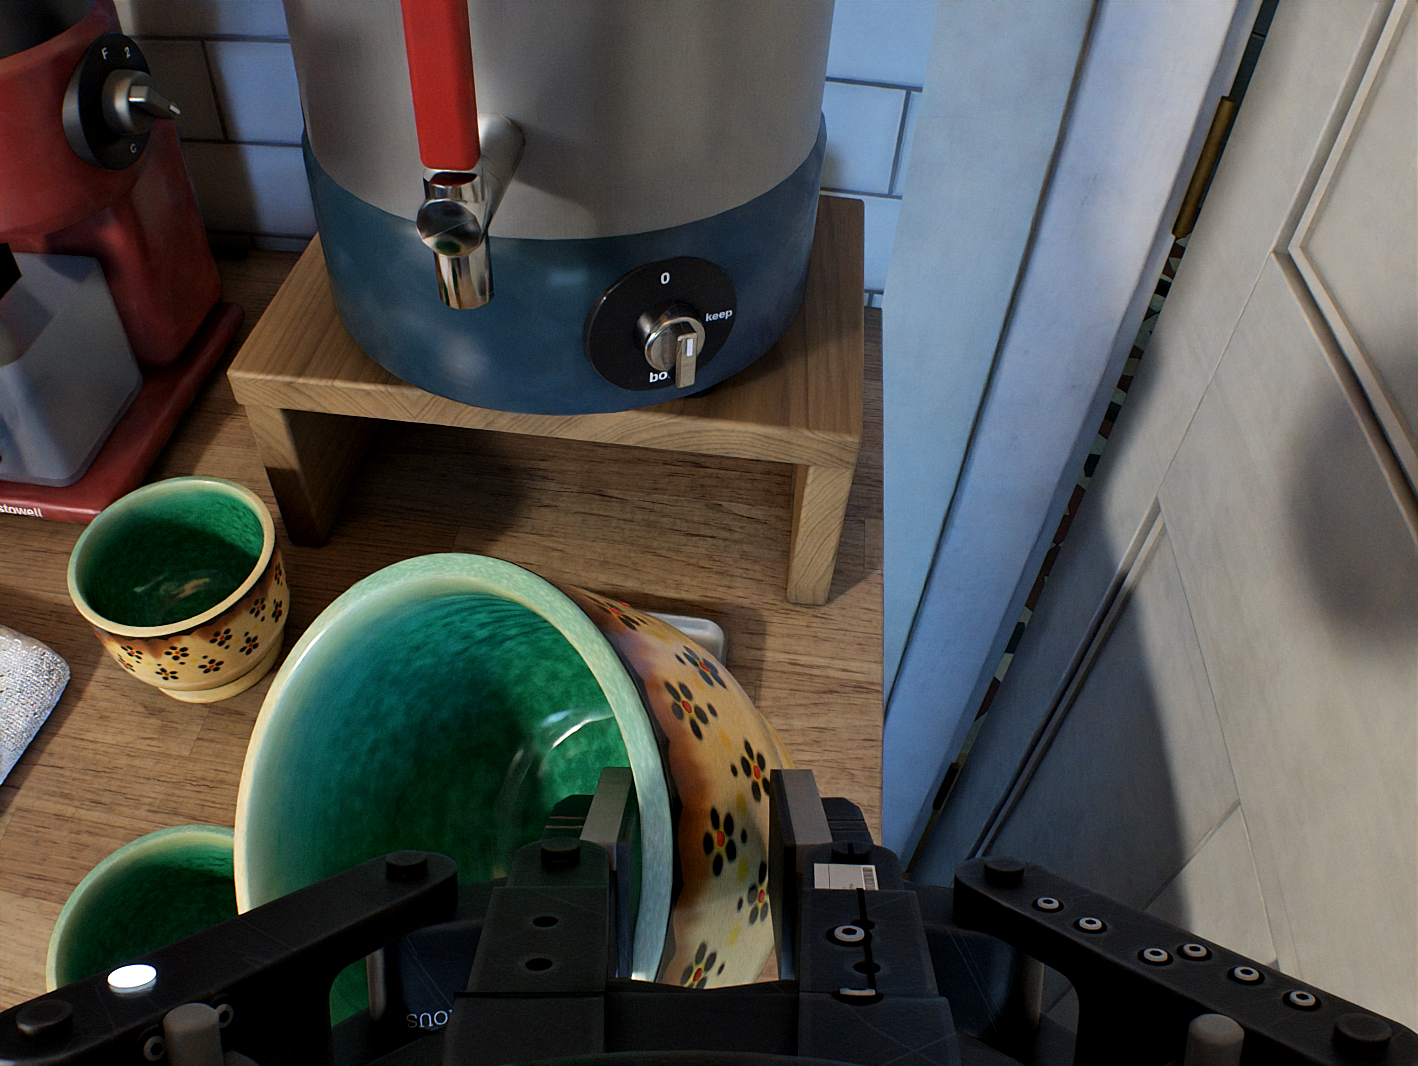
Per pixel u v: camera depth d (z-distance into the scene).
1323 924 0.469
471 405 0.464
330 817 0.212
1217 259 0.649
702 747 0.170
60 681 0.511
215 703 0.521
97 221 0.561
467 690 0.231
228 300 0.741
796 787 0.165
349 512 0.611
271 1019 0.102
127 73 0.509
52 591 0.560
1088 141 0.643
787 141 0.425
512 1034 0.078
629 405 0.465
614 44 0.349
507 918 0.104
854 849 0.133
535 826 0.236
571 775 0.234
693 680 0.182
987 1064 0.088
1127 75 0.608
